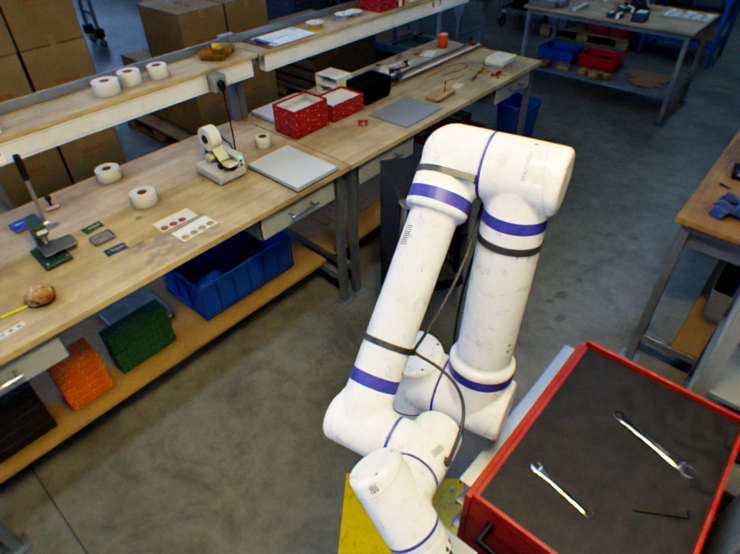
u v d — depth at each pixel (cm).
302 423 245.5
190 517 211.9
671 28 443.8
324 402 254.5
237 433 242.0
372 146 270.0
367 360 99.9
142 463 231.0
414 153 394.7
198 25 401.7
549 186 92.1
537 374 264.9
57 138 206.9
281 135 282.7
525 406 142.8
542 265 332.1
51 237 213.0
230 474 226.2
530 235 100.2
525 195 95.1
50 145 206.0
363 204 351.6
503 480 124.7
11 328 172.5
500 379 119.1
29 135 198.8
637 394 142.9
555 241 351.5
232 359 277.1
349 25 300.0
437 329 248.5
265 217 225.9
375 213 343.2
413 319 100.2
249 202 230.4
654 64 620.6
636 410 138.9
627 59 636.1
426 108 305.8
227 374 269.3
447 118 397.3
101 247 206.8
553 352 275.9
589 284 317.1
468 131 100.0
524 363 270.6
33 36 324.9
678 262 331.5
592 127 488.1
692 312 265.9
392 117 296.8
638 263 331.6
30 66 330.4
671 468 125.8
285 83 554.5
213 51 262.6
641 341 280.4
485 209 103.1
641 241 349.5
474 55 380.6
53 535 206.9
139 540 205.0
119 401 232.3
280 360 275.8
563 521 116.7
